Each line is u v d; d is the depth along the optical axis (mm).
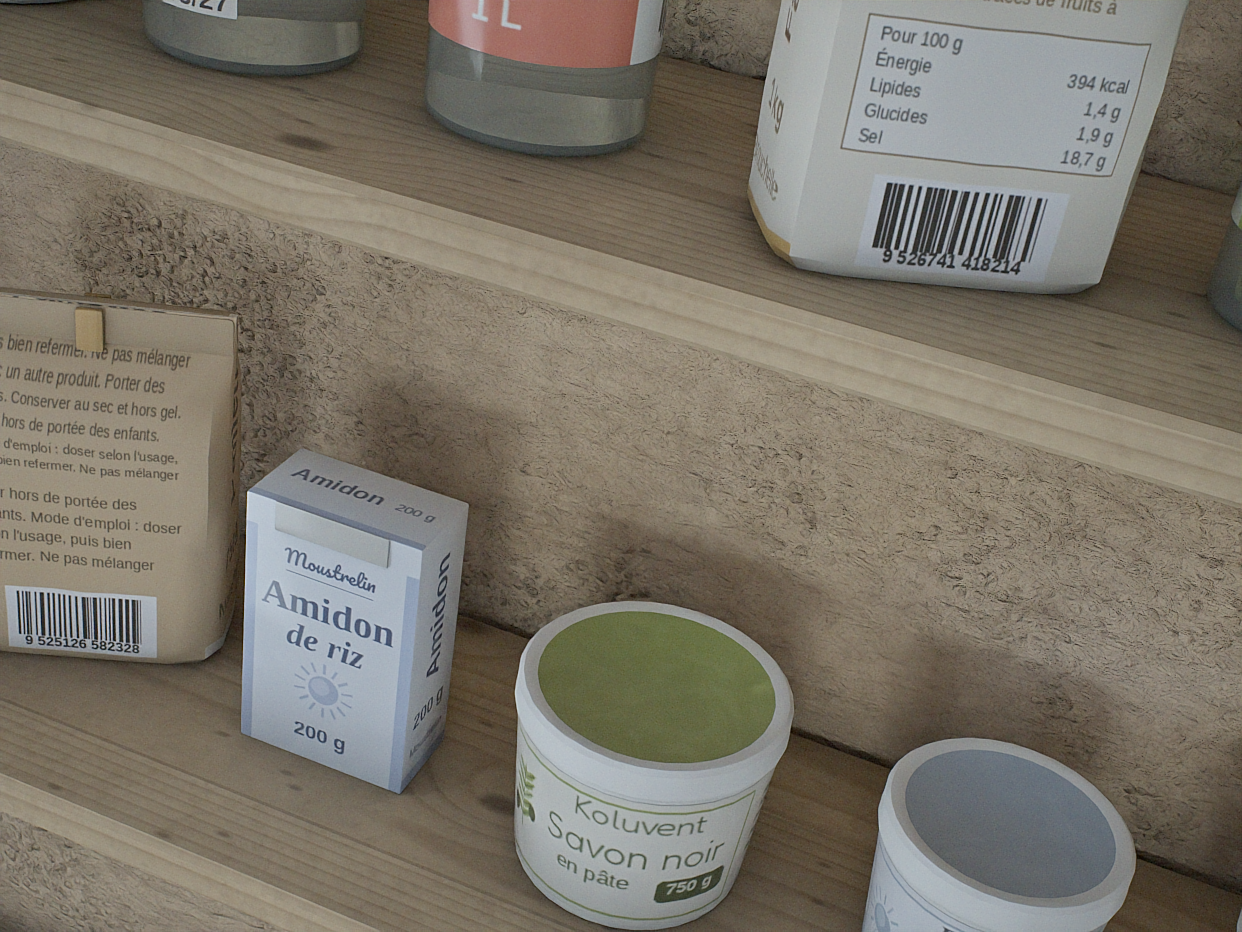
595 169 559
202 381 739
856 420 737
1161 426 451
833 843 752
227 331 738
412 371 818
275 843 705
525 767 680
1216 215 605
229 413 748
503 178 540
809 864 738
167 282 853
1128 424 455
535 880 699
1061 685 756
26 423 727
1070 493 714
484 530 845
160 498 745
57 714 757
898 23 462
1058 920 608
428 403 823
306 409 855
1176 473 456
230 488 770
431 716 748
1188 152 634
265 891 683
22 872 1138
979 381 466
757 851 741
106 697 772
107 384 732
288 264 819
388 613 695
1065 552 726
